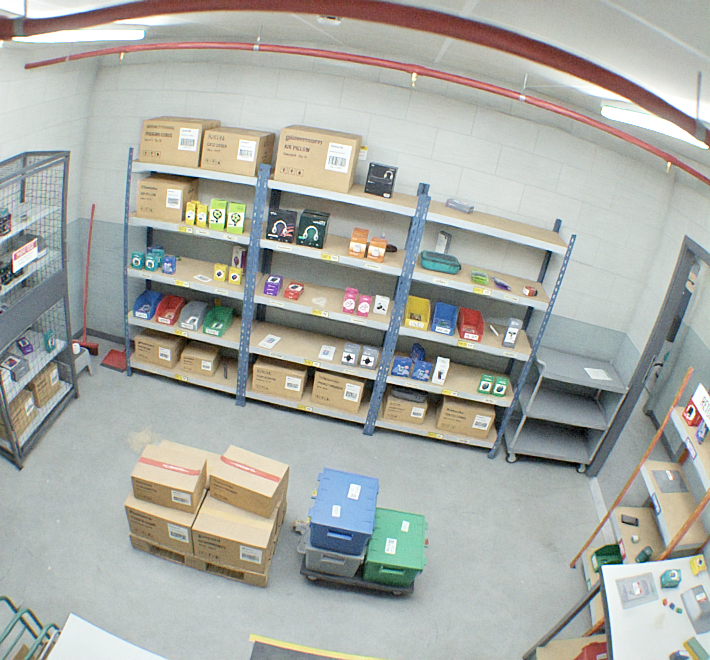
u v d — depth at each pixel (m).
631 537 2.366
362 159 3.330
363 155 3.317
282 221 3.184
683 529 1.783
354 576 2.511
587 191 3.241
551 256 3.491
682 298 7.085
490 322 3.757
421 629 2.376
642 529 2.445
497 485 3.562
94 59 2.971
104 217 3.683
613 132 2.123
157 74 3.126
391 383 3.943
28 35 0.627
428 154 3.270
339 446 3.659
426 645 2.275
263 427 3.675
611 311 3.622
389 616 2.435
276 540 2.662
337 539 2.340
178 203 3.212
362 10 0.612
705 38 0.416
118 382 3.736
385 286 3.732
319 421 3.871
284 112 3.224
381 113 3.174
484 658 2.203
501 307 3.711
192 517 2.347
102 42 2.728
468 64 2.477
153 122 2.941
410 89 3.078
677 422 2.182
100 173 3.512
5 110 2.138
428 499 3.330
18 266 2.342
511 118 3.087
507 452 3.935
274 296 3.448
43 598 1.839
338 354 3.724
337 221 3.547
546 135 3.106
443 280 3.225
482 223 3.079
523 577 2.790
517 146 3.170
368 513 2.402
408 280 3.247
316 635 2.245
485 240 3.497
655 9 0.407
